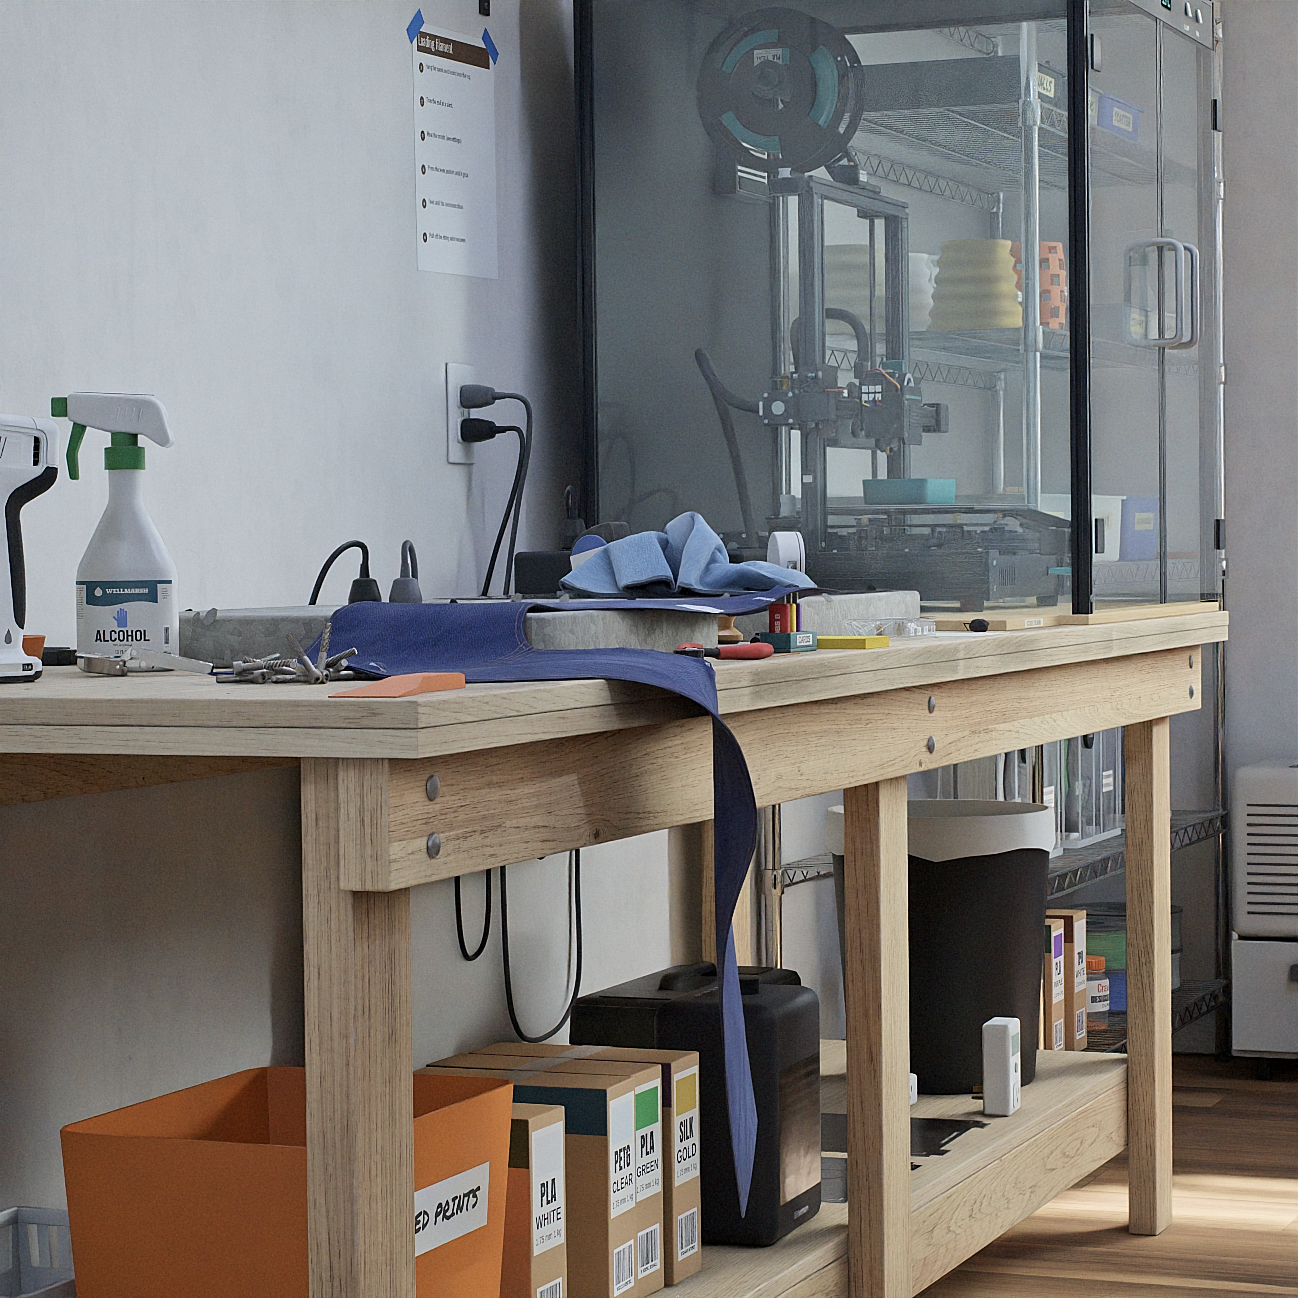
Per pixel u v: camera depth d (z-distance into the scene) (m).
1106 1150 4.225
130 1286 2.466
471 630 2.651
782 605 2.964
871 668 3.015
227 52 3.380
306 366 3.537
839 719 3.032
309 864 2.238
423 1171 2.529
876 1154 3.274
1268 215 5.724
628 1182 2.969
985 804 4.319
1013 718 3.557
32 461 2.516
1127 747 4.306
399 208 3.740
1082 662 3.820
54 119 3.082
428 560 3.809
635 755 2.584
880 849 3.264
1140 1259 4.178
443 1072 3.021
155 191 3.250
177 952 3.290
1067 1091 4.116
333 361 3.593
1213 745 5.727
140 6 3.223
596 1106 2.923
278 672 2.457
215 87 3.358
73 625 3.113
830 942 5.100
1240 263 5.745
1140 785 4.301
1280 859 5.465
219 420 3.366
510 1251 2.781
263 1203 2.417
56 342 3.086
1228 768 5.783
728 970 2.659
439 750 2.192
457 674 2.315
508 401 4.010
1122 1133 4.301
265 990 3.455
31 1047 3.048
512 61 4.020
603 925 4.281
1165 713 4.192
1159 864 4.324
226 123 3.378
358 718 2.176
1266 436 5.739
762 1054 3.212
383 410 3.703
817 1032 3.343
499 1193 2.662
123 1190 2.461
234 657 2.750
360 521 3.652
